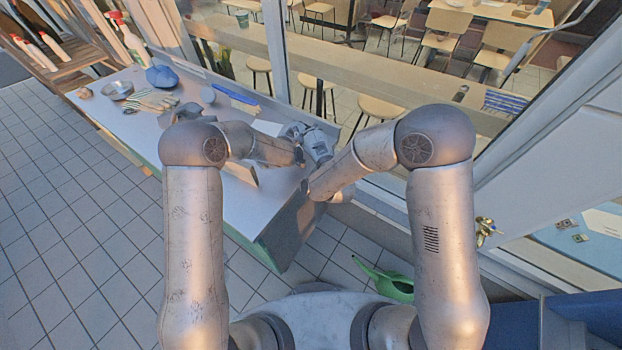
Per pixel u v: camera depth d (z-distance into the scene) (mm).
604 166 467
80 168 1851
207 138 290
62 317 1181
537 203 612
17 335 1130
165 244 292
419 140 240
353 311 528
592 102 412
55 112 2353
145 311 1200
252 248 1022
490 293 1062
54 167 1859
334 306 535
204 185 293
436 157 235
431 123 232
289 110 909
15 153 1967
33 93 2596
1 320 1170
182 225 283
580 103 437
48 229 1504
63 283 1288
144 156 807
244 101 928
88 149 1993
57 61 1805
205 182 294
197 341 284
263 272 1326
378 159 298
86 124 2220
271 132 884
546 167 536
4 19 1644
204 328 289
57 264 1357
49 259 1376
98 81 1150
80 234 1480
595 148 456
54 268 1342
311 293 558
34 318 1178
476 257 274
